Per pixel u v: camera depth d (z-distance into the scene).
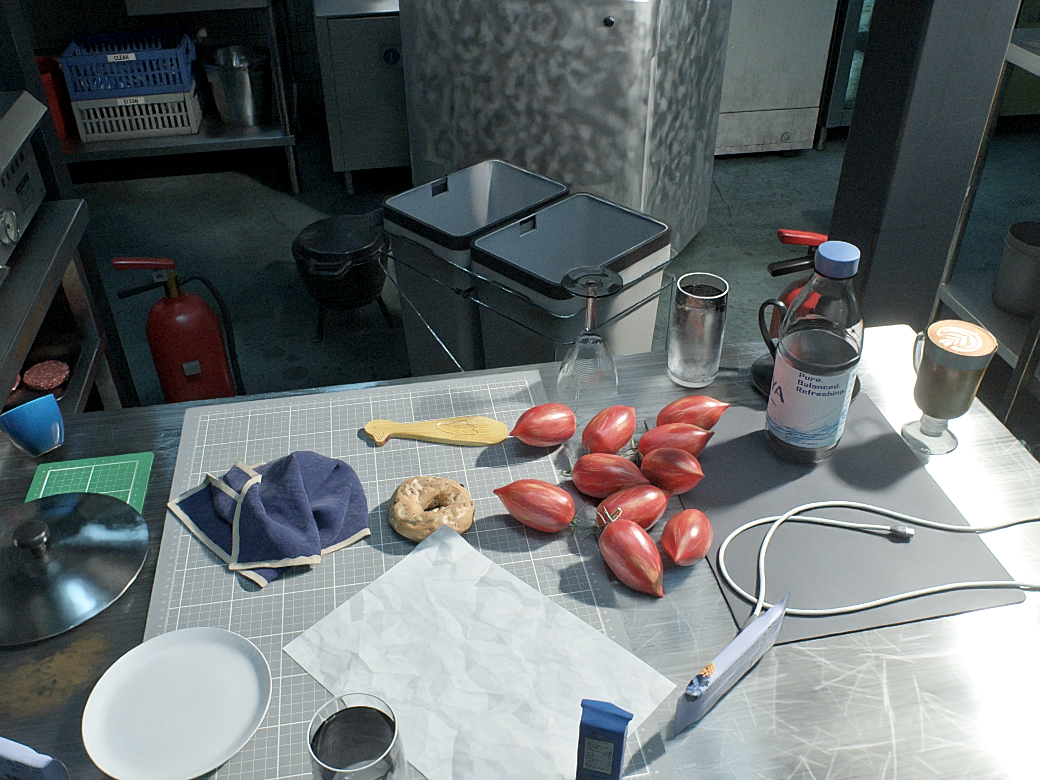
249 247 3.000
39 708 0.795
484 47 2.346
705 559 0.939
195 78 3.297
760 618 0.808
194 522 0.976
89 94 3.089
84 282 1.713
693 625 0.870
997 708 0.792
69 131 3.234
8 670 0.827
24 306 1.352
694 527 0.902
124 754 0.751
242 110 3.245
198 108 3.322
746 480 1.032
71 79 3.052
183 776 0.730
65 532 0.936
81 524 0.947
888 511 0.983
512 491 0.951
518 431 1.042
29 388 1.639
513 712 0.791
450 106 2.505
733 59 3.296
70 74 3.047
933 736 0.771
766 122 3.465
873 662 0.834
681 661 0.837
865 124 1.356
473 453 1.073
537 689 0.810
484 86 2.407
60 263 1.503
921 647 0.847
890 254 1.390
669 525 0.916
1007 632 0.859
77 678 0.820
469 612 0.881
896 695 0.805
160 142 3.174
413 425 1.102
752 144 3.509
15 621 0.854
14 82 1.566
